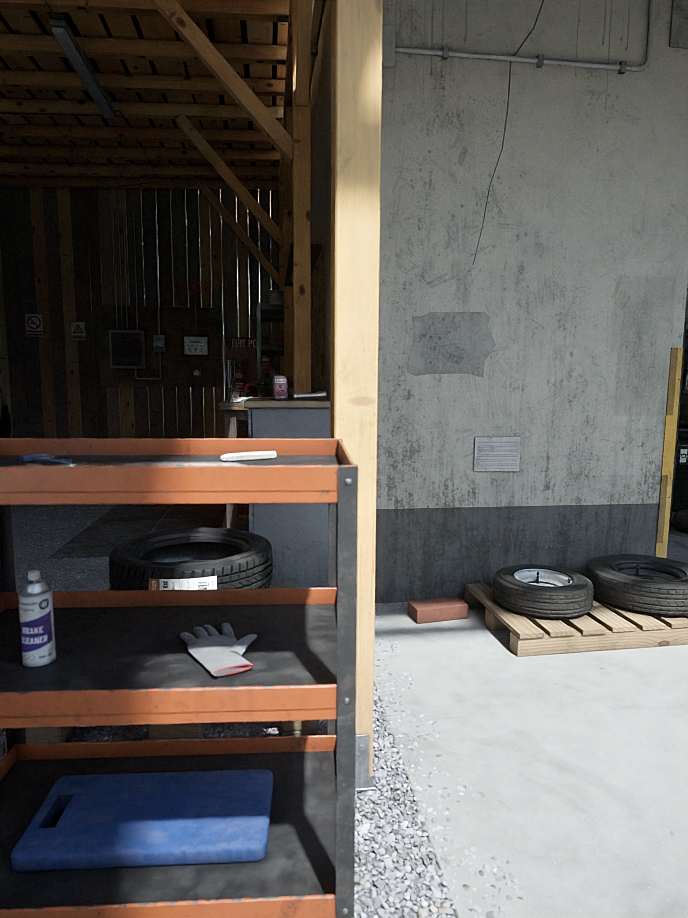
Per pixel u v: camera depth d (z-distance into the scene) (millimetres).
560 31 2532
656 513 2884
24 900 976
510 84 2534
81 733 1729
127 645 1114
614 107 2604
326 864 1053
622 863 1259
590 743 1682
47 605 1031
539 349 2702
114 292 7248
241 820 1112
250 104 3254
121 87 4611
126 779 1225
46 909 920
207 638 1111
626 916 1133
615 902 1163
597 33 2554
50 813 1142
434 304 2613
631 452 2826
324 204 3589
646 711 1850
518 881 1211
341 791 919
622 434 2808
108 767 1316
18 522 4330
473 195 2574
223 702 892
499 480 2758
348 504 861
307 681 983
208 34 4169
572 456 2790
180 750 1362
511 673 2090
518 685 2006
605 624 2307
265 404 2638
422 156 2525
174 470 843
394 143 2504
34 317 7162
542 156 2591
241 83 3235
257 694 894
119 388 7400
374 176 1298
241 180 7184
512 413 2724
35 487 835
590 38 2552
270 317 6640
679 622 2317
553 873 1232
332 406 1398
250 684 972
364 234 1311
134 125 5561
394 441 2669
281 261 7358
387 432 2660
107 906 926
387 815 1401
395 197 2533
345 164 1286
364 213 1305
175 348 7404
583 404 2763
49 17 3852
